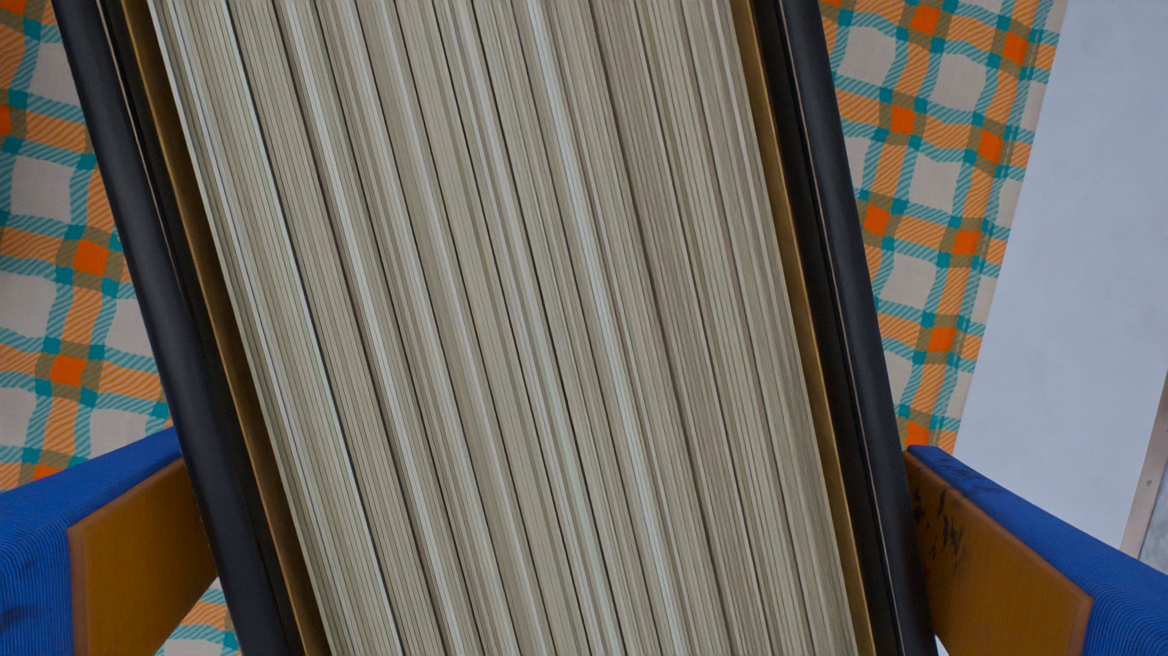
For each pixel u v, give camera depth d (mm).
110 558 71
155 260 73
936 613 92
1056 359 250
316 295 86
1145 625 61
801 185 84
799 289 90
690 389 95
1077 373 252
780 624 97
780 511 94
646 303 95
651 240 93
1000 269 244
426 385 92
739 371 92
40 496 70
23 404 209
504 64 91
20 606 61
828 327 86
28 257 206
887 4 231
